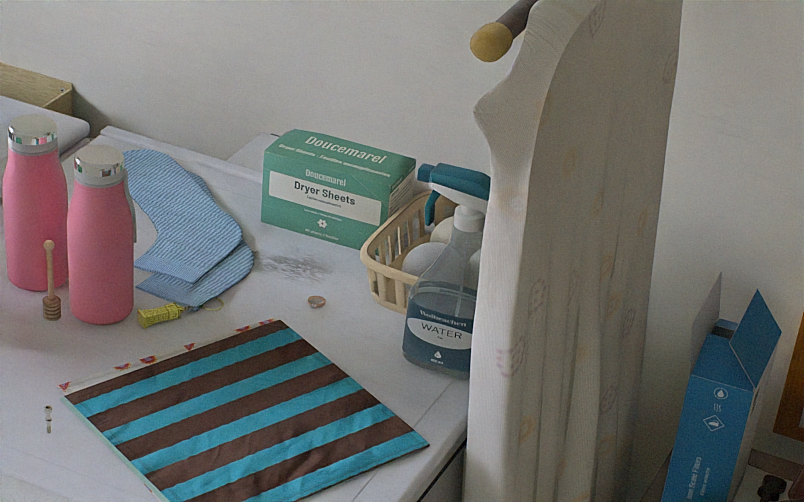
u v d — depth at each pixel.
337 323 2.110
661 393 2.452
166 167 2.367
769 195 2.227
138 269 2.175
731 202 2.255
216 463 1.876
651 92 2.043
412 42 2.337
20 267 2.097
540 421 2.001
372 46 2.367
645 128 2.036
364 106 2.422
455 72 2.332
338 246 2.250
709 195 2.263
